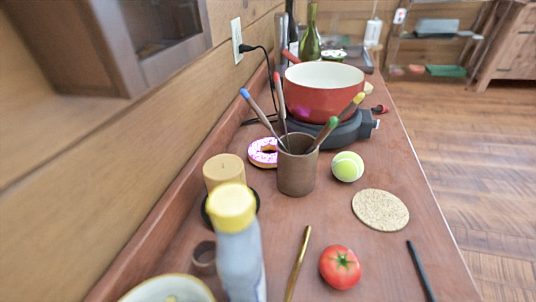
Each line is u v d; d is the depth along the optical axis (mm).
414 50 3228
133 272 329
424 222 437
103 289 290
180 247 411
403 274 365
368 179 529
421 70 2959
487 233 1385
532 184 1677
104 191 298
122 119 313
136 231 354
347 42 2928
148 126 363
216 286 359
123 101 311
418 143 2088
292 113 599
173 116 424
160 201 398
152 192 388
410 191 498
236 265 222
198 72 493
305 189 482
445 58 3210
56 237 248
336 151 613
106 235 308
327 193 500
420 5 2933
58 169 242
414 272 368
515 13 2422
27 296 230
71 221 261
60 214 249
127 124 322
